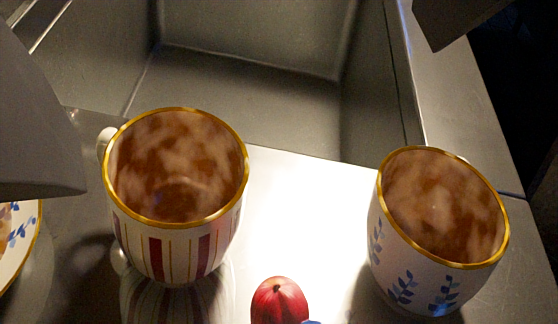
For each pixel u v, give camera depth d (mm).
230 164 298
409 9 586
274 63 933
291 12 874
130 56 787
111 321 265
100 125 367
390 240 262
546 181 1114
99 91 670
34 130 68
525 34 2677
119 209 238
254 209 336
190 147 309
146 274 265
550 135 1095
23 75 70
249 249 313
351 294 302
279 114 843
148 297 279
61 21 531
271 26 892
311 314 288
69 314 264
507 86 2258
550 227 1167
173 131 301
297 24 885
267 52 921
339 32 886
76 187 79
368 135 636
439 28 90
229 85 875
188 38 919
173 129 300
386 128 550
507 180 400
